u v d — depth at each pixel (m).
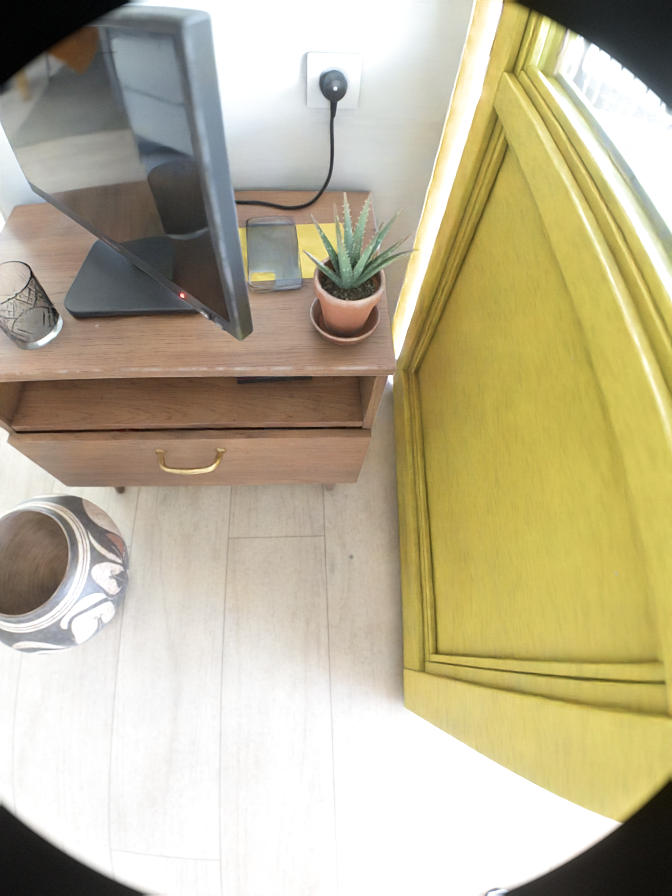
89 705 0.864
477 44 0.528
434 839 0.779
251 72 0.552
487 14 0.483
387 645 0.954
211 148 0.294
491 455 0.607
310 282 0.620
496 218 0.609
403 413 1.074
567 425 0.420
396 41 0.517
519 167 0.501
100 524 0.814
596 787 0.269
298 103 0.598
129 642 0.929
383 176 0.715
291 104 0.598
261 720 0.875
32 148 0.491
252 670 0.919
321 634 0.959
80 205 0.521
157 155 0.330
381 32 0.506
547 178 0.400
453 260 0.772
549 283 0.460
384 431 1.197
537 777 0.352
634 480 0.279
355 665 0.933
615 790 0.247
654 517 0.258
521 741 0.392
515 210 0.545
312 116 0.617
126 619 0.951
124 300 0.573
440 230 0.796
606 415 0.340
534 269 0.495
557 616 0.413
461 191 0.672
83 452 0.746
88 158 0.412
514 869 0.741
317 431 0.732
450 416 0.802
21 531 0.888
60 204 0.572
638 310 0.298
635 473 0.279
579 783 0.290
